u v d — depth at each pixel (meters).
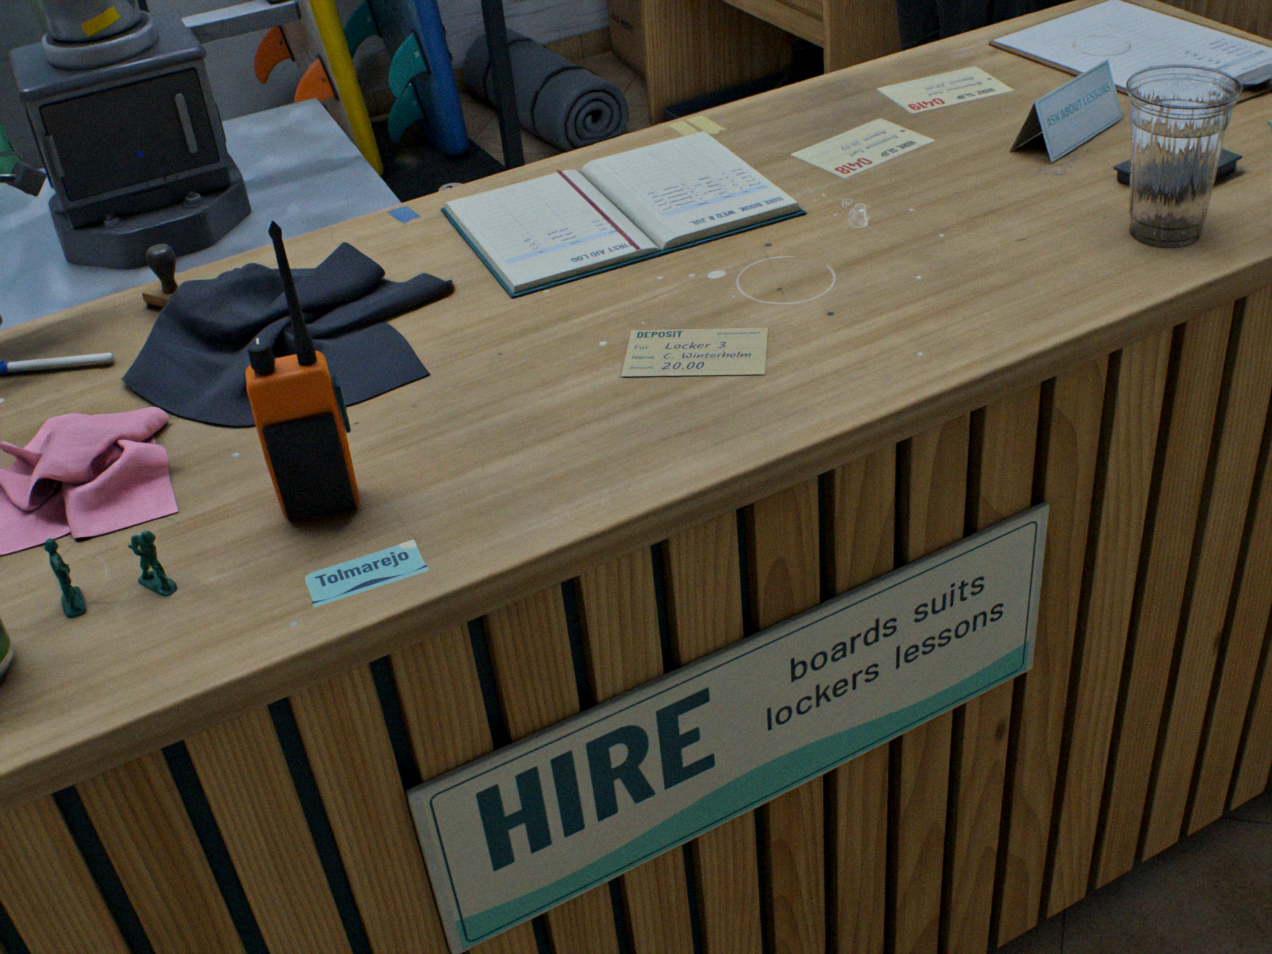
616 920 1.389
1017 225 1.392
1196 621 1.610
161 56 1.576
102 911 1.050
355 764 1.100
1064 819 1.687
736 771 1.320
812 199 1.472
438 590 1.032
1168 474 1.439
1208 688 1.702
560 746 1.189
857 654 1.321
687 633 1.208
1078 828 1.715
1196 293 1.278
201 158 1.649
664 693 1.219
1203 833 1.928
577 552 1.070
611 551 1.087
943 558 1.313
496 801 1.184
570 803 1.230
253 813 1.074
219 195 1.675
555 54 3.985
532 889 1.263
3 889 0.996
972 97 1.643
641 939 1.393
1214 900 1.842
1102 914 1.842
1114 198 1.420
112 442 1.157
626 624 1.168
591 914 1.335
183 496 1.151
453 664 1.098
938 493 1.278
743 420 1.169
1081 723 1.596
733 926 1.459
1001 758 1.550
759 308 1.308
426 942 1.242
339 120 3.658
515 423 1.194
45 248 1.711
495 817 1.193
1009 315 1.262
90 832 1.032
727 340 1.267
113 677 0.987
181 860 1.063
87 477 1.132
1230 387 1.420
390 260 1.445
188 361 1.282
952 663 1.402
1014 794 1.602
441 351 1.295
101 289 1.612
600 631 1.157
